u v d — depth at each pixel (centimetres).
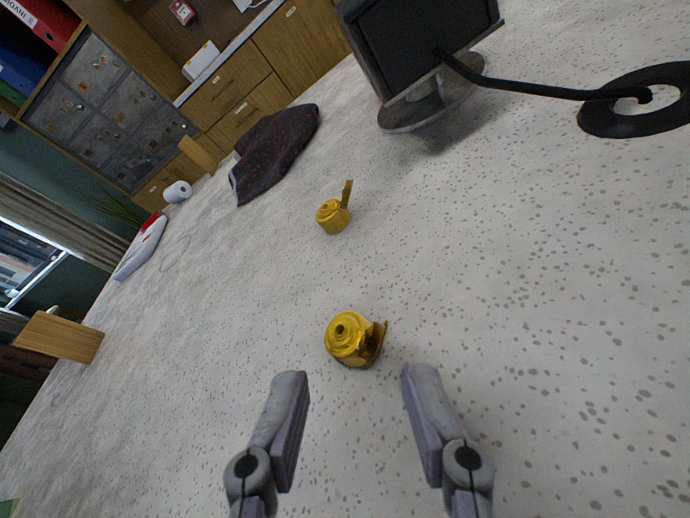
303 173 35.1
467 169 19.5
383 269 18.8
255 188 41.2
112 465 23.8
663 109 13.8
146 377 28.9
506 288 13.6
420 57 18.5
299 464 14.6
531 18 25.4
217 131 166.8
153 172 184.1
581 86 17.9
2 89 149.3
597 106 16.0
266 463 7.4
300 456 14.8
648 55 16.3
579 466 9.2
